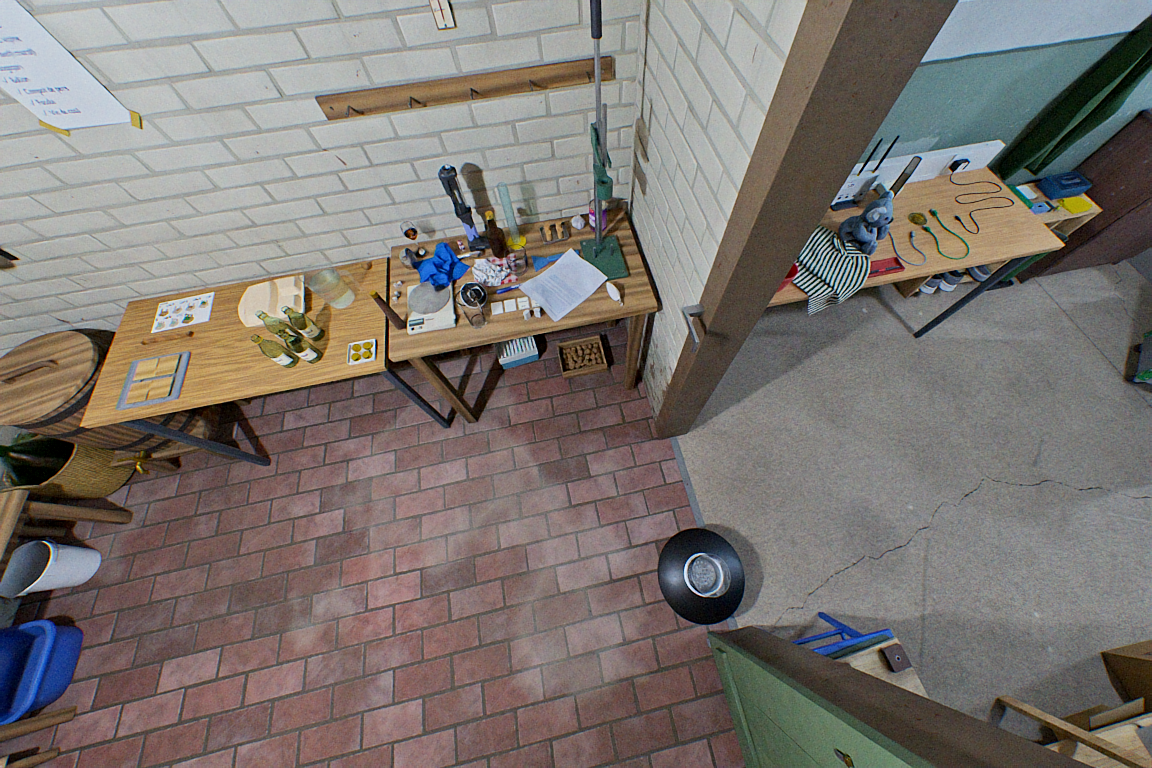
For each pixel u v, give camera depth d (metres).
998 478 1.921
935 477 1.928
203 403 1.355
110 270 1.431
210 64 0.994
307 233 1.469
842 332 2.305
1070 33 1.418
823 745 0.802
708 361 1.273
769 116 0.633
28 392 1.410
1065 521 1.830
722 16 0.714
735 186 0.795
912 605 1.692
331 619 1.708
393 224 1.514
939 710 0.706
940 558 1.770
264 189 1.296
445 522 1.876
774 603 1.704
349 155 1.256
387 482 1.965
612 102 1.288
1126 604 1.680
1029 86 1.581
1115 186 1.965
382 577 1.778
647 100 1.196
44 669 1.545
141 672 1.635
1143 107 1.818
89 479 1.826
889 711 0.742
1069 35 1.424
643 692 1.577
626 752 1.497
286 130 1.160
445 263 1.508
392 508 1.909
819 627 1.662
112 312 1.593
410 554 1.817
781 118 0.606
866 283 1.524
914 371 2.185
